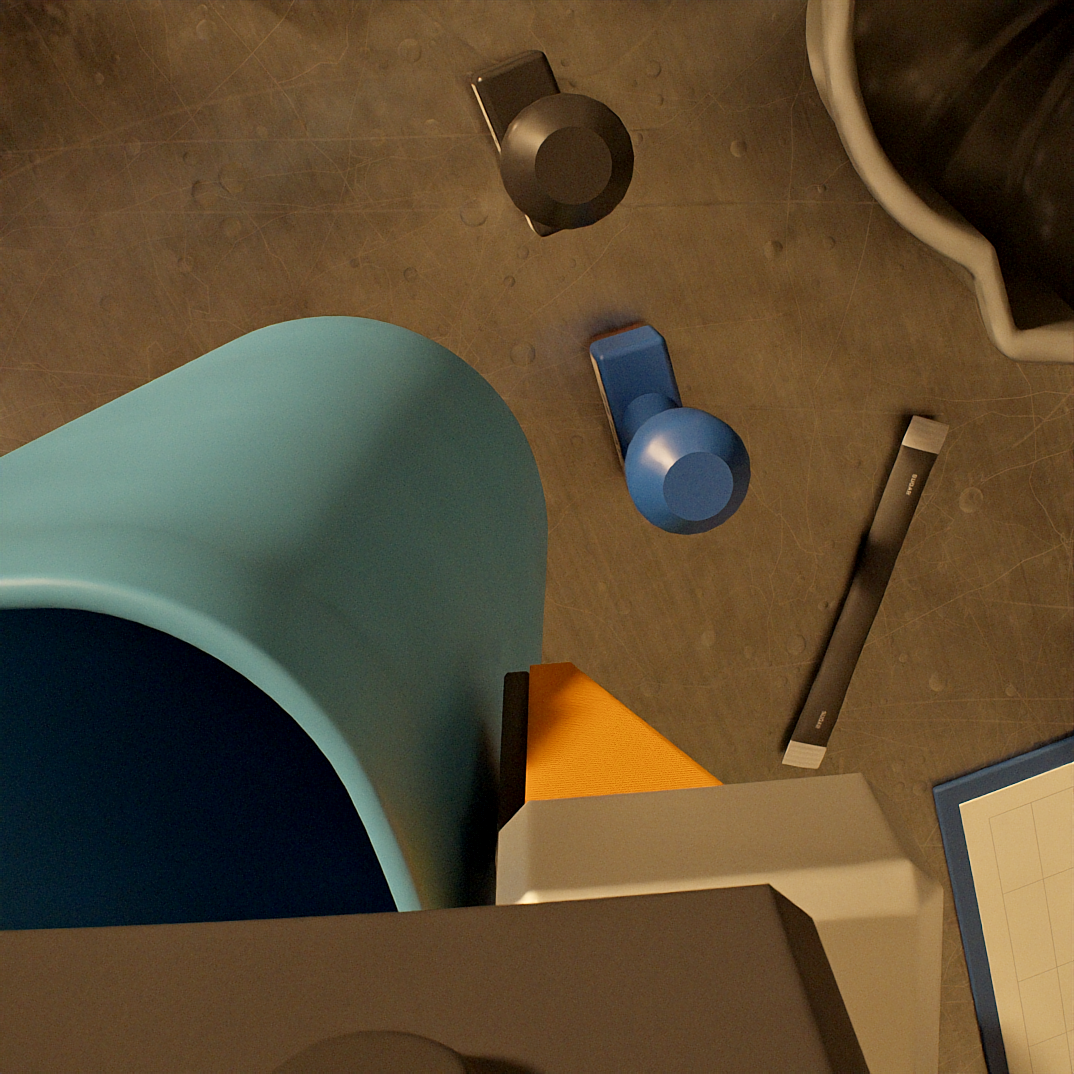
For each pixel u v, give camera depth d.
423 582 0.102
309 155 0.346
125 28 0.330
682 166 0.359
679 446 0.310
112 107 0.336
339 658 0.079
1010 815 0.438
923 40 0.351
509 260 0.362
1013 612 0.417
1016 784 0.435
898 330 0.382
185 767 0.161
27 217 0.342
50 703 0.147
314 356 0.138
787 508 0.396
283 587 0.081
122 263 0.349
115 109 0.336
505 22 0.341
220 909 0.144
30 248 0.344
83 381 0.358
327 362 0.136
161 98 0.336
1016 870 0.446
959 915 0.452
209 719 0.168
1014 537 0.409
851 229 0.371
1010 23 0.346
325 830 0.154
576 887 0.057
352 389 0.128
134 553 0.077
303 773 0.165
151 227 0.347
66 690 0.150
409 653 0.092
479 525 0.125
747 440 0.387
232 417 0.112
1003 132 0.360
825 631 0.411
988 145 0.360
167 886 0.146
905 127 0.344
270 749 0.168
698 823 0.062
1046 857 0.446
